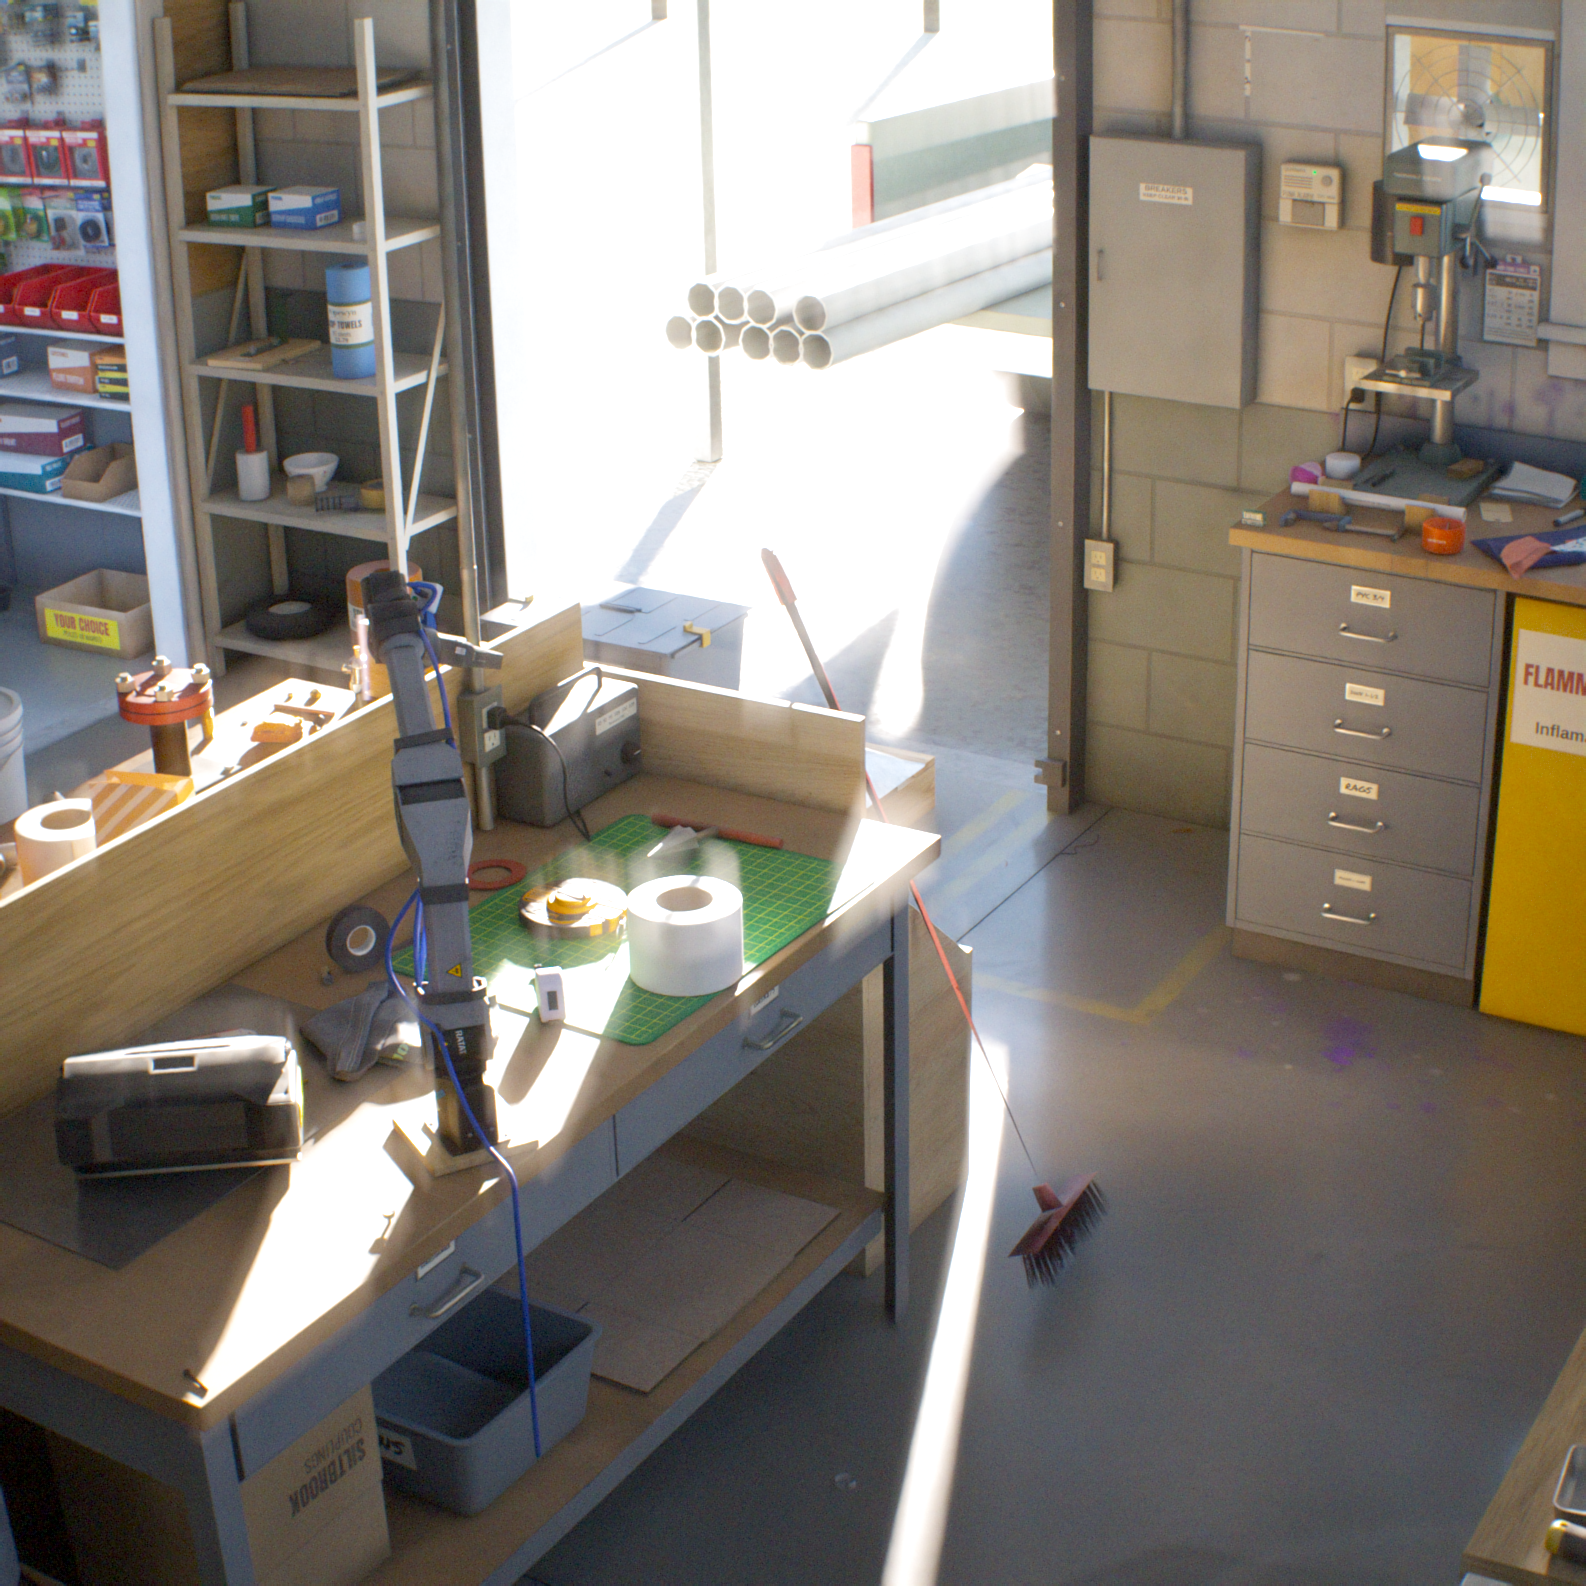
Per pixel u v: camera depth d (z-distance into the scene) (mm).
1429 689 4962
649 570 7830
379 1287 2918
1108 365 5646
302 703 4454
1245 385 5523
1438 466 5279
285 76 6412
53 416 7302
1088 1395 4061
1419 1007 5201
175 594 7017
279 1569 3190
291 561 7258
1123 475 5830
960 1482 3869
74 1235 2978
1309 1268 4363
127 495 7235
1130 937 5529
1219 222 5389
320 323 6899
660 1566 3705
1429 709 4976
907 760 6112
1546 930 4993
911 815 6081
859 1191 4230
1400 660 4973
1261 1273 4356
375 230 6269
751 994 3543
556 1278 4001
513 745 3993
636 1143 3432
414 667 3144
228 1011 3489
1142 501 5828
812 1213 4157
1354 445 5483
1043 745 6512
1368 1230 4462
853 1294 4343
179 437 6841
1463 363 5314
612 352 10362
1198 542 5791
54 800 4016
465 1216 3044
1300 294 5452
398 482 6540
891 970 4060
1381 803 5101
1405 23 5112
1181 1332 4208
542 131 15683
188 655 7073
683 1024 3438
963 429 9181
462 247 6452
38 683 7103
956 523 8183
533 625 4067
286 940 3683
